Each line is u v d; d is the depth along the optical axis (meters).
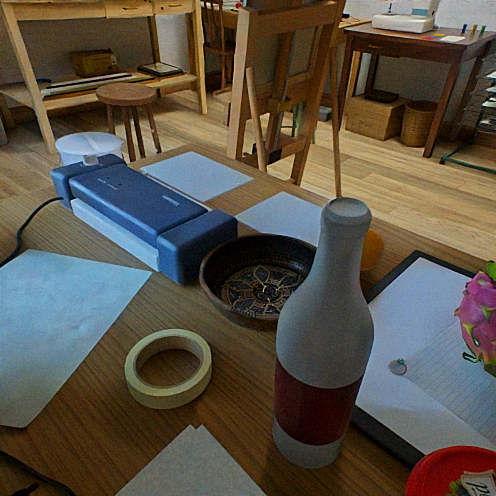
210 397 0.493
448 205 2.661
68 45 3.555
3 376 0.514
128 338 0.563
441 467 0.326
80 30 3.576
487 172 3.048
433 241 0.772
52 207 0.827
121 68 3.877
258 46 1.701
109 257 0.705
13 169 2.864
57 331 0.570
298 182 2.394
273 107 1.890
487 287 0.520
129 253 0.716
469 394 0.496
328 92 4.147
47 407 0.482
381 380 0.505
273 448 0.447
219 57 4.697
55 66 3.545
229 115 1.758
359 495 0.416
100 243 0.736
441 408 0.480
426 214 2.568
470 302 0.528
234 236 0.683
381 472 0.433
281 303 0.619
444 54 2.906
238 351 0.549
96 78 3.528
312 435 0.392
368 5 3.593
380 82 3.772
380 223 0.818
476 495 0.312
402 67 3.603
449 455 0.333
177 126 3.660
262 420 0.472
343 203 0.297
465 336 0.533
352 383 0.353
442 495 0.310
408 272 0.675
